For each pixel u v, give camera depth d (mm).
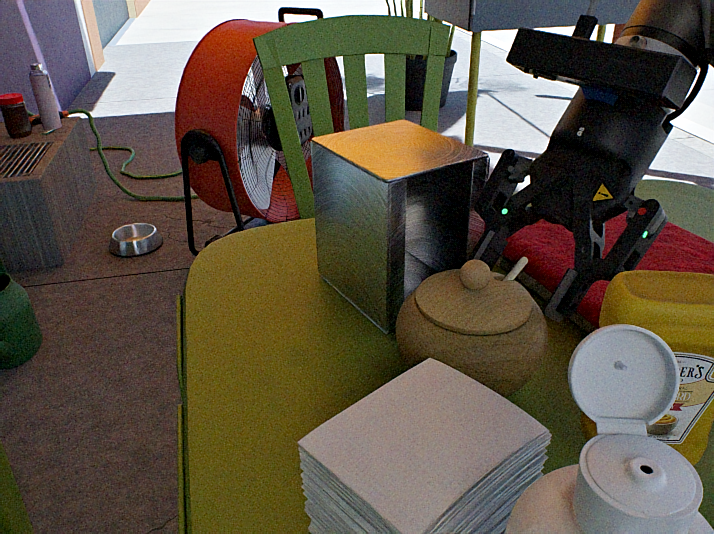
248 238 710
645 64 382
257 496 394
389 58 1248
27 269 2113
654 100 387
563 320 555
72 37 4267
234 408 465
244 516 381
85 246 2255
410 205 636
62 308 1895
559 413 452
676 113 446
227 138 1787
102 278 2050
